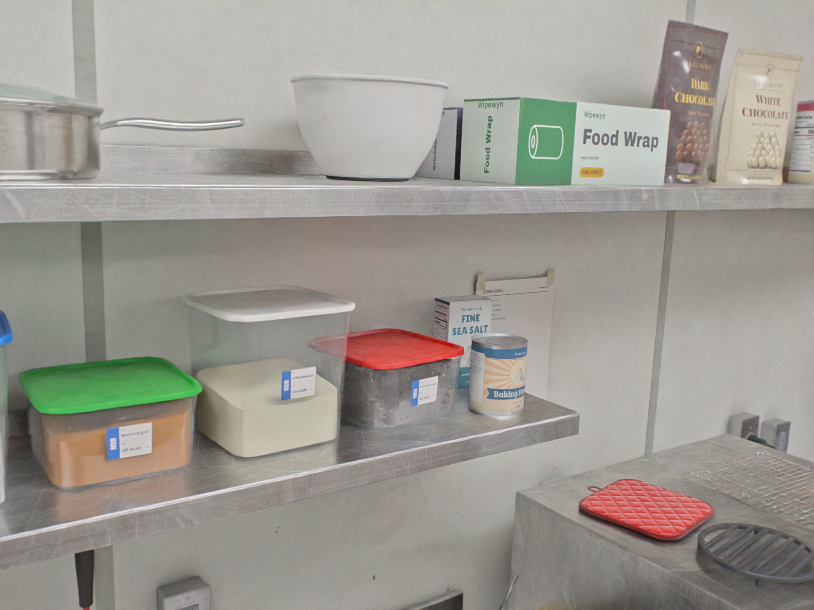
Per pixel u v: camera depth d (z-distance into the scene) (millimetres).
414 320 1433
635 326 1781
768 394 2140
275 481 979
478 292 1497
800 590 1174
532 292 1576
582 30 1540
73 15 1037
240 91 1180
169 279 1169
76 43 1045
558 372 1667
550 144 1175
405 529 1506
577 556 1370
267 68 1198
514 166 1144
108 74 1074
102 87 1073
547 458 1694
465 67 1400
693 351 1918
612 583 1310
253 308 1047
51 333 1090
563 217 1598
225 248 1209
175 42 1116
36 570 1134
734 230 1927
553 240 1593
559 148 1187
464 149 1225
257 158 1208
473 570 1627
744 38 1822
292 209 896
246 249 1229
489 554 1645
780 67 1639
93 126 852
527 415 1249
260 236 1238
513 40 1450
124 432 938
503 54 1443
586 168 1229
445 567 1581
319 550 1403
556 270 1612
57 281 1083
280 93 1216
